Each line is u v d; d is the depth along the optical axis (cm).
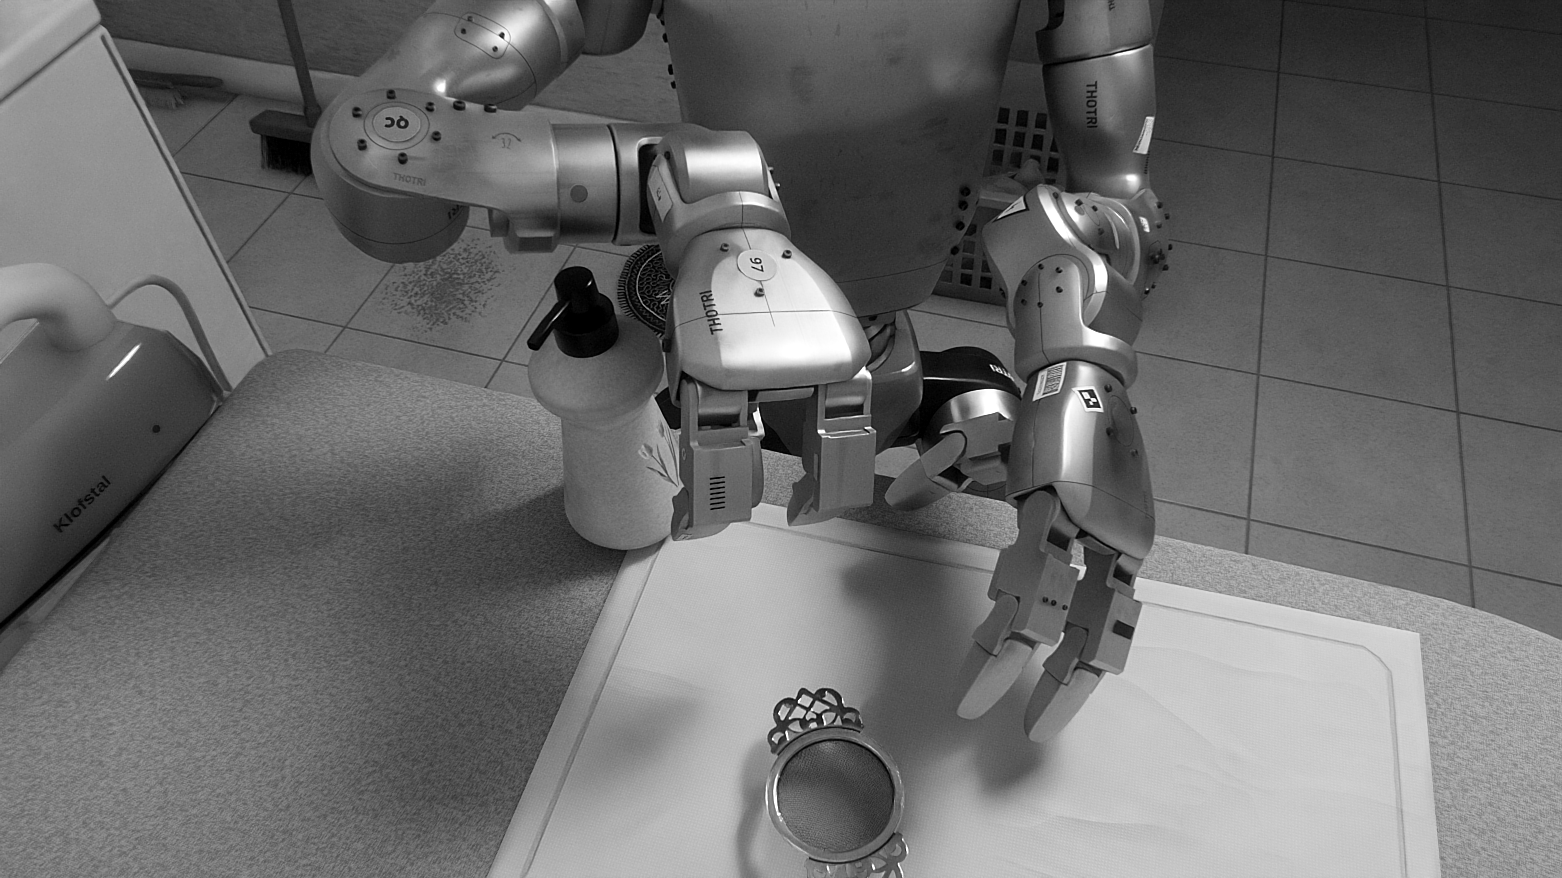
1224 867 53.8
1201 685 59.8
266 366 76.4
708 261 50.9
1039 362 56.1
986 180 212.3
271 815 56.6
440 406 73.7
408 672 61.5
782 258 51.9
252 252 219.8
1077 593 55.1
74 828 56.4
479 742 58.8
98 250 108.1
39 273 66.0
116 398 68.8
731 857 54.6
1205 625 62.0
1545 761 56.9
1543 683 59.6
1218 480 179.5
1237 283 208.0
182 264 118.6
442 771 57.9
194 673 61.7
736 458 49.1
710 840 55.1
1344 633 61.5
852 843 54.6
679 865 54.4
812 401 50.9
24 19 98.8
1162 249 71.4
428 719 59.7
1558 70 248.5
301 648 62.6
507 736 59.0
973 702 51.1
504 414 73.2
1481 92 244.0
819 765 57.4
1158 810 55.6
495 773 57.7
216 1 238.4
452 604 64.2
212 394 74.7
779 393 49.3
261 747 58.9
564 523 67.6
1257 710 58.8
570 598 64.2
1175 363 195.6
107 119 106.1
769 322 49.6
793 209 74.3
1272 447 183.4
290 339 204.3
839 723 58.9
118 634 63.4
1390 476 179.2
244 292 212.5
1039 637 50.4
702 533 52.8
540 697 60.4
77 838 56.1
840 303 51.7
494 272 214.4
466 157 54.1
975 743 58.0
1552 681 59.7
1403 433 184.7
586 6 64.3
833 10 64.6
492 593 64.6
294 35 215.0
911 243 78.4
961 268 205.3
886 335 90.5
